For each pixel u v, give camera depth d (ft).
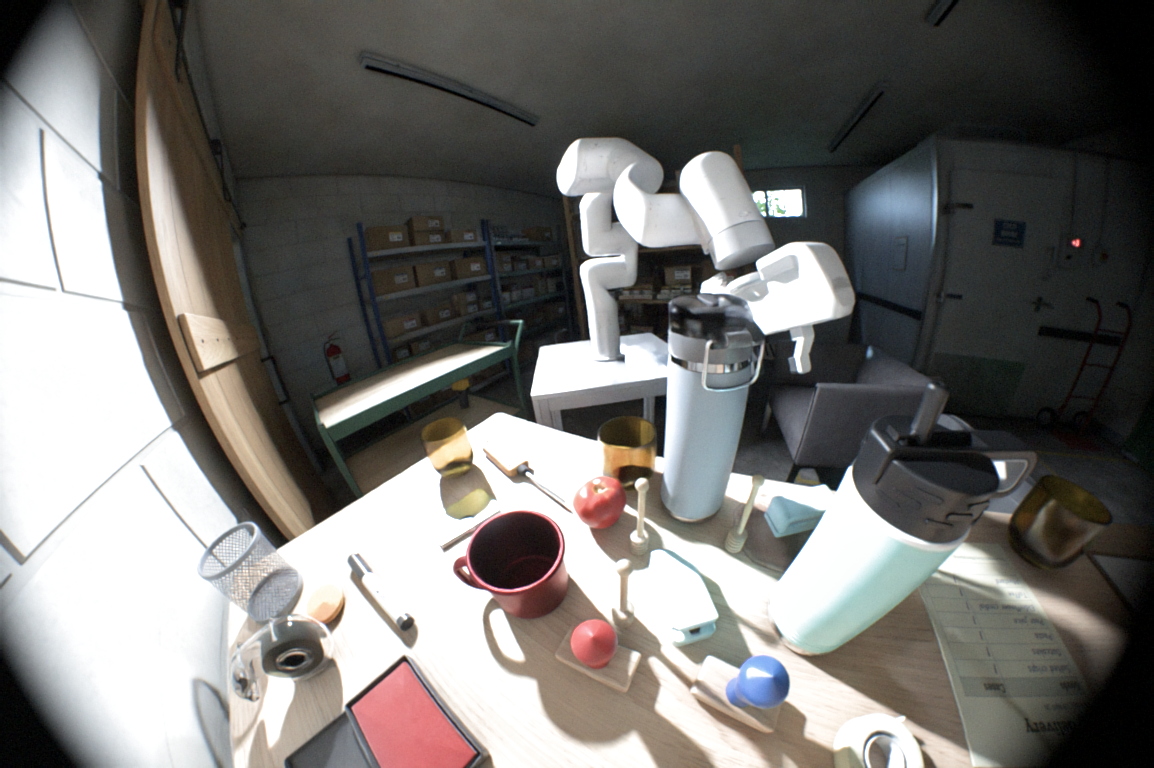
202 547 0.518
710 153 0.732
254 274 4.465
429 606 0.645
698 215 0.854
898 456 0.227
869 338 6.564
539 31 2.787
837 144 5.202
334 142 4.248
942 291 3.092
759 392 7.034
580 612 0.626
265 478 1.326
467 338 9.301
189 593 0.322
